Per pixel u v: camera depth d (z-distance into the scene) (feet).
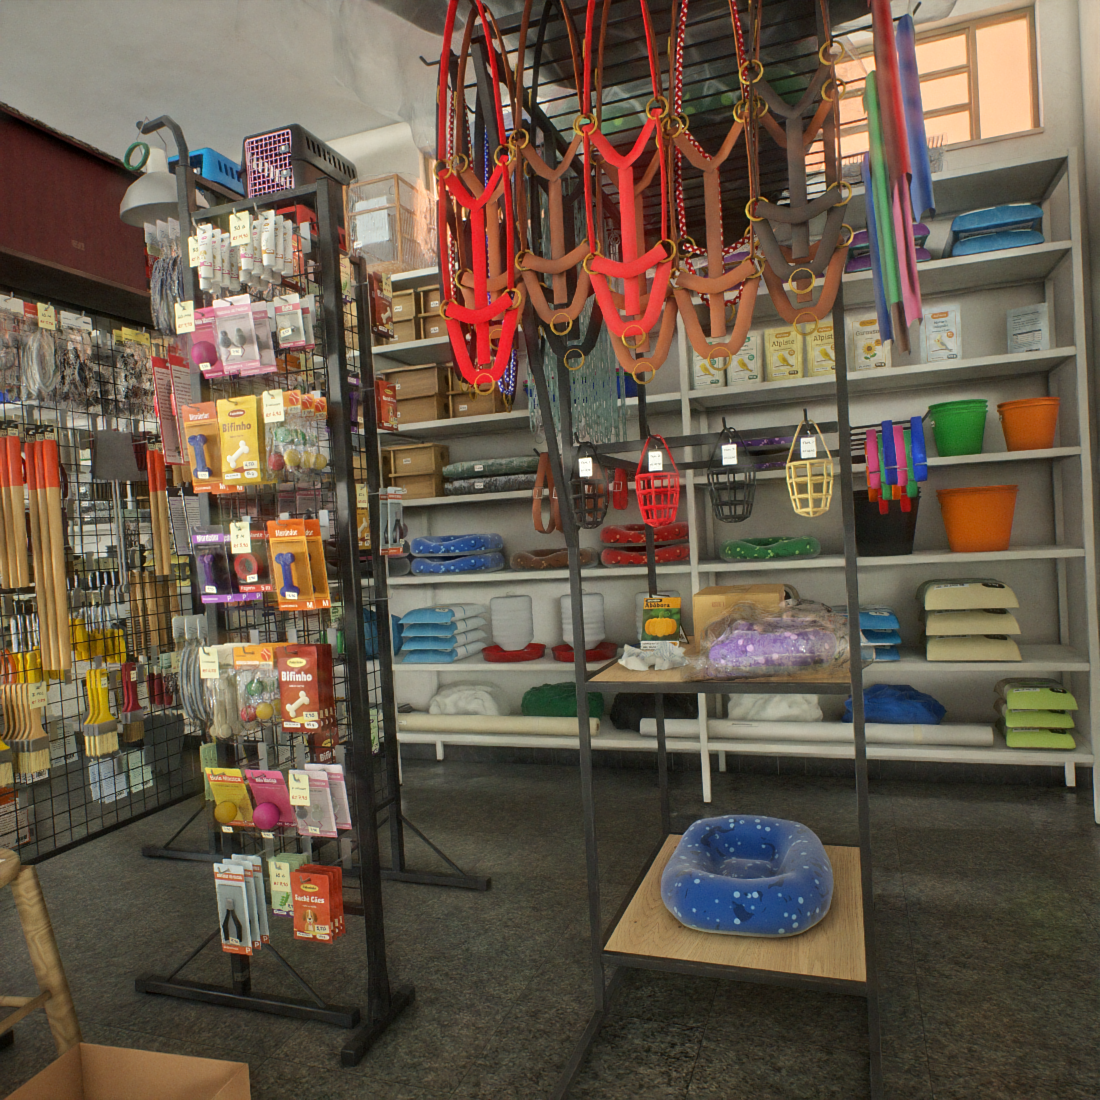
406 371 11.250
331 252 5.551
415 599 12.729
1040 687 8.926
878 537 9.323
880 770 10.502
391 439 12.384
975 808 9.291
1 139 6.492
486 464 10.806
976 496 8.932
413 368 11.104
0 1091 5.315
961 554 8.870
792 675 5.332
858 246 9.125
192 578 8.926
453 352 4.517
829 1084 4.917
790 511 10.777
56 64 10.489
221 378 6.604
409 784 11.504
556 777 11.420
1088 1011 5.472
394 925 7.293
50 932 5.290
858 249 9.209
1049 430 8.751
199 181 6.081
